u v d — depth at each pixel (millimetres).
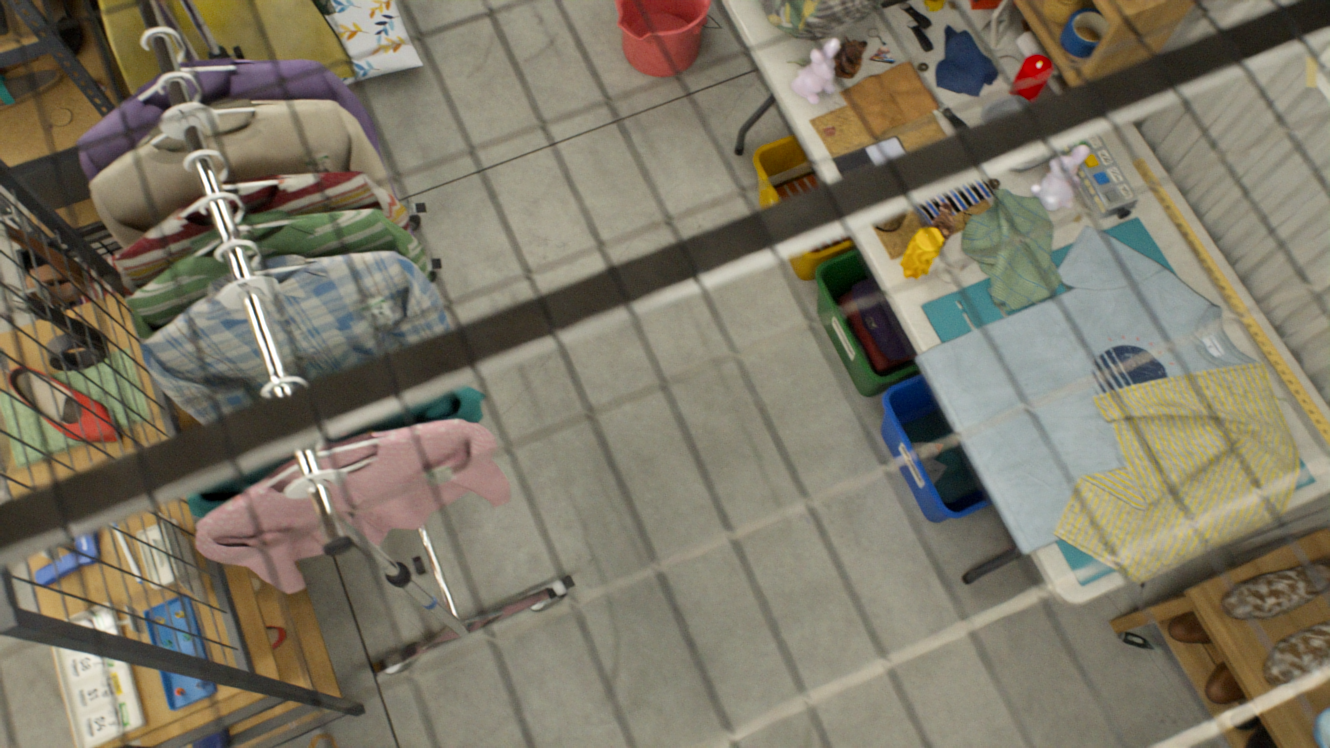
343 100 2209
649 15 3738
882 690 3005
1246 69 776
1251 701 2547
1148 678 3030
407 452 1864
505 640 3032
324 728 621
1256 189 2515
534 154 3556
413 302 2134
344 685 2985
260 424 699
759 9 2865
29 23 2592
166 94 2041
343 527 1685
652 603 3073
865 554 3131
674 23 3730
